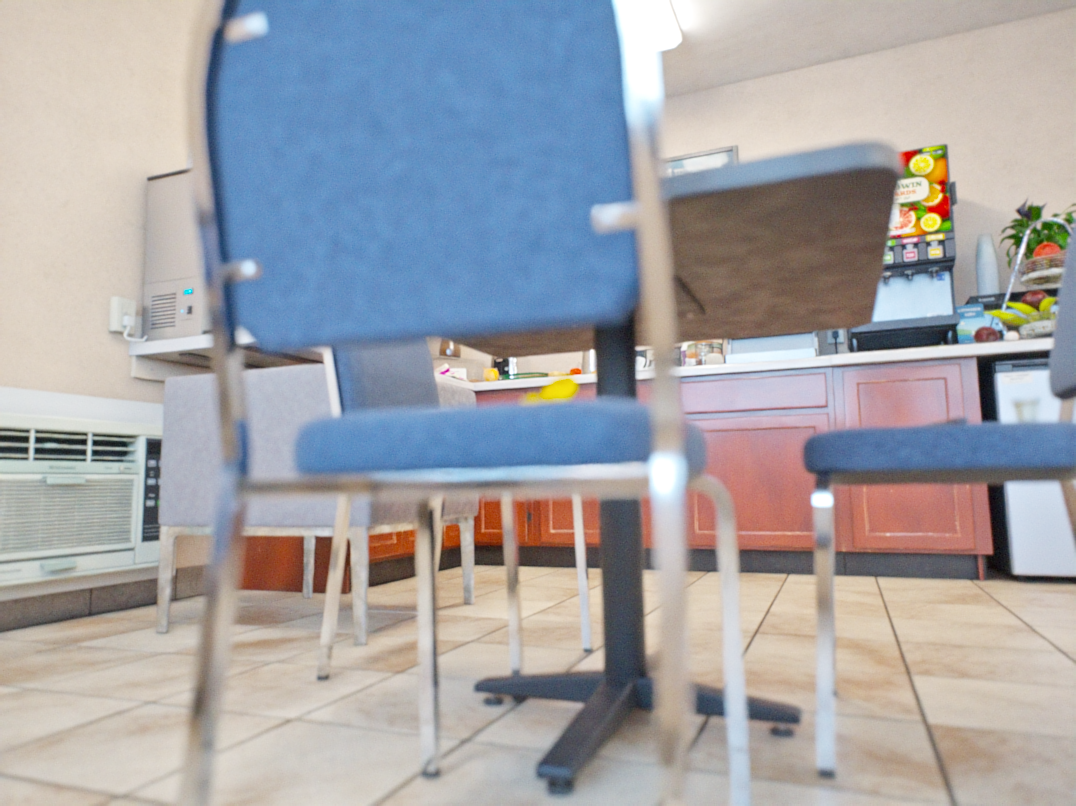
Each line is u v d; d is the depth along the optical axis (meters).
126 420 2.583
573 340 1.693
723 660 1.668
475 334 0.629
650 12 0.549
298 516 1.971
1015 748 1.110
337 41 0.641
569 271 0.590
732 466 3.256
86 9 2.563
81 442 2.445
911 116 3.659
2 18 2.300
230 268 0.698
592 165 0.577
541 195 0.592
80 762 1.118
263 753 1.134
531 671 1.596
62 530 2.267
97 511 2.379
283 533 2.001
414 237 0.634
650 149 0.548
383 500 1.964
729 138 3.989
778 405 3.201
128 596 2.562
